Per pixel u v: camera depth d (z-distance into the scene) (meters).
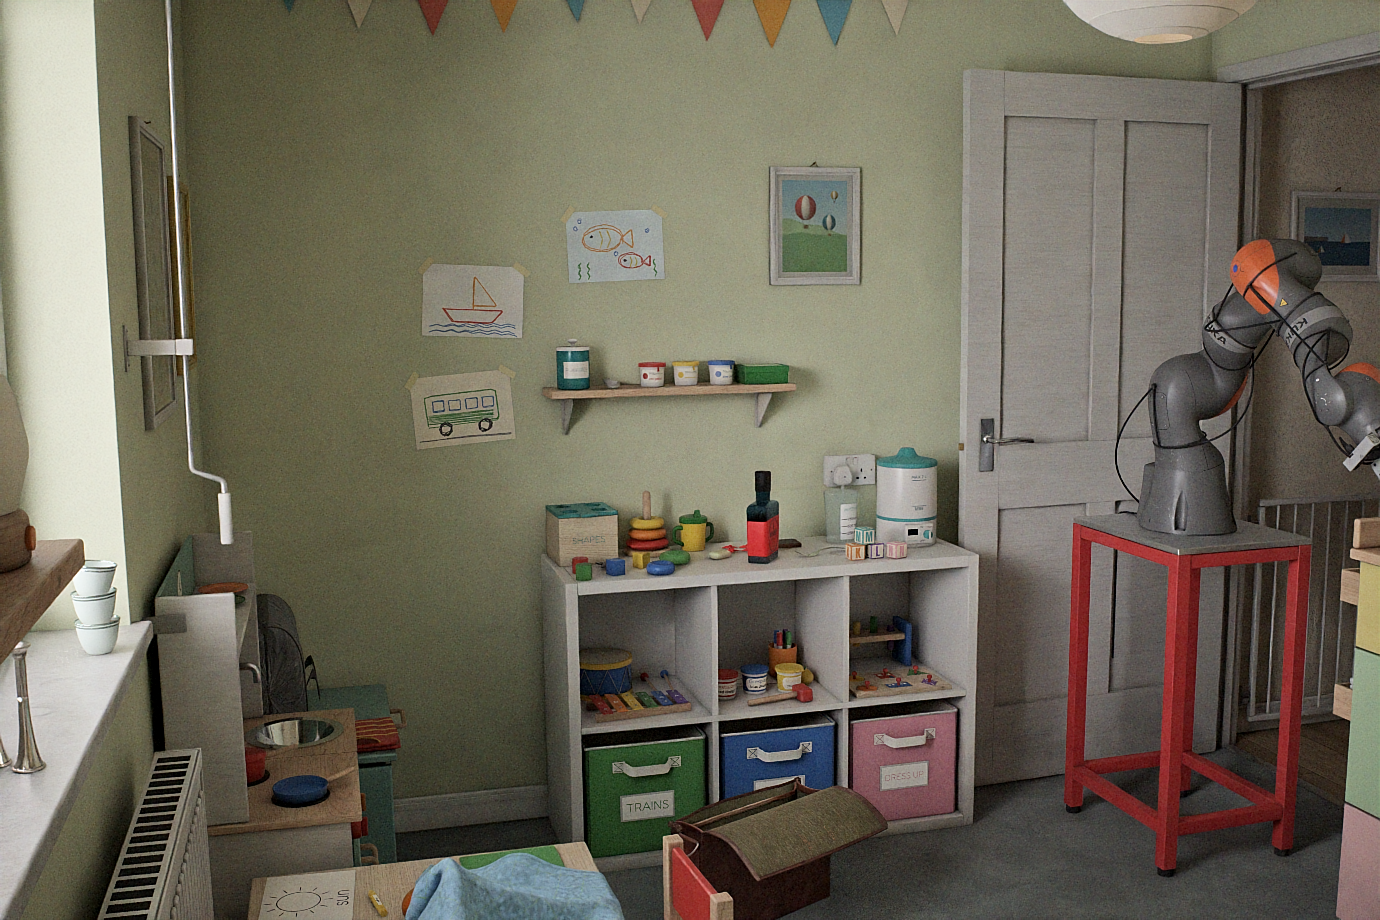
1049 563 3.873
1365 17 3.375
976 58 3.783
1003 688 3.878
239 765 2.267
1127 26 1.824
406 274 3.439
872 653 3.897
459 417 3.520
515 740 3.670
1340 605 4.281
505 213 3.487
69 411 2.002
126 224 2.207
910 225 3.792
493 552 3.589
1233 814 3.307
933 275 3.830
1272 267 2.973
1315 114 4.108
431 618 3.566
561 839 3.493
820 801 3.050
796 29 3.633
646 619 3.700
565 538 3.428
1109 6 1.799
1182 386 3.302
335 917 2.117
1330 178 4.151
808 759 3.490
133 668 1.874
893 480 3.623
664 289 3.625
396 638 3.548
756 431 3.745
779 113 3.650
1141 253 3.841
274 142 3.313
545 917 2.014
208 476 2.194
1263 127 4.063
